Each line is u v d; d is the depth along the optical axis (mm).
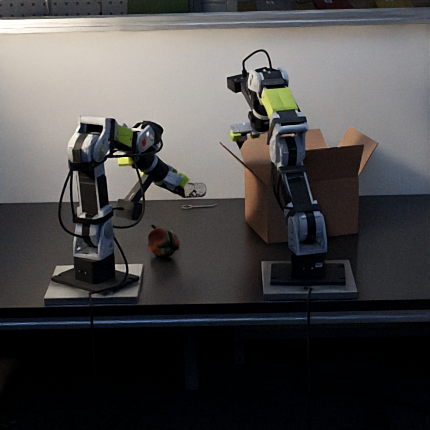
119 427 3808
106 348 4389
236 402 3953
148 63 3507
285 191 2937
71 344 4431
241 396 3993
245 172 3359
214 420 3837
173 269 3058
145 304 2839
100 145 2824
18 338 4495
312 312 2849
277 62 3503
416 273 2987
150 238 3134
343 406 3906
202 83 3523
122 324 2862
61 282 2930
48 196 3631
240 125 3170
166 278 2998
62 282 2928
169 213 3501
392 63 3501
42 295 2910
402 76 3512
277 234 3224
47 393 4051
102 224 2888
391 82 3517
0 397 4031
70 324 2863
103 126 2840
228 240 3260
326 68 3507
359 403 3924
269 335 4178
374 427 3766
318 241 2938
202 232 3330
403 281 2938
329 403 3929
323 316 2860
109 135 2858
